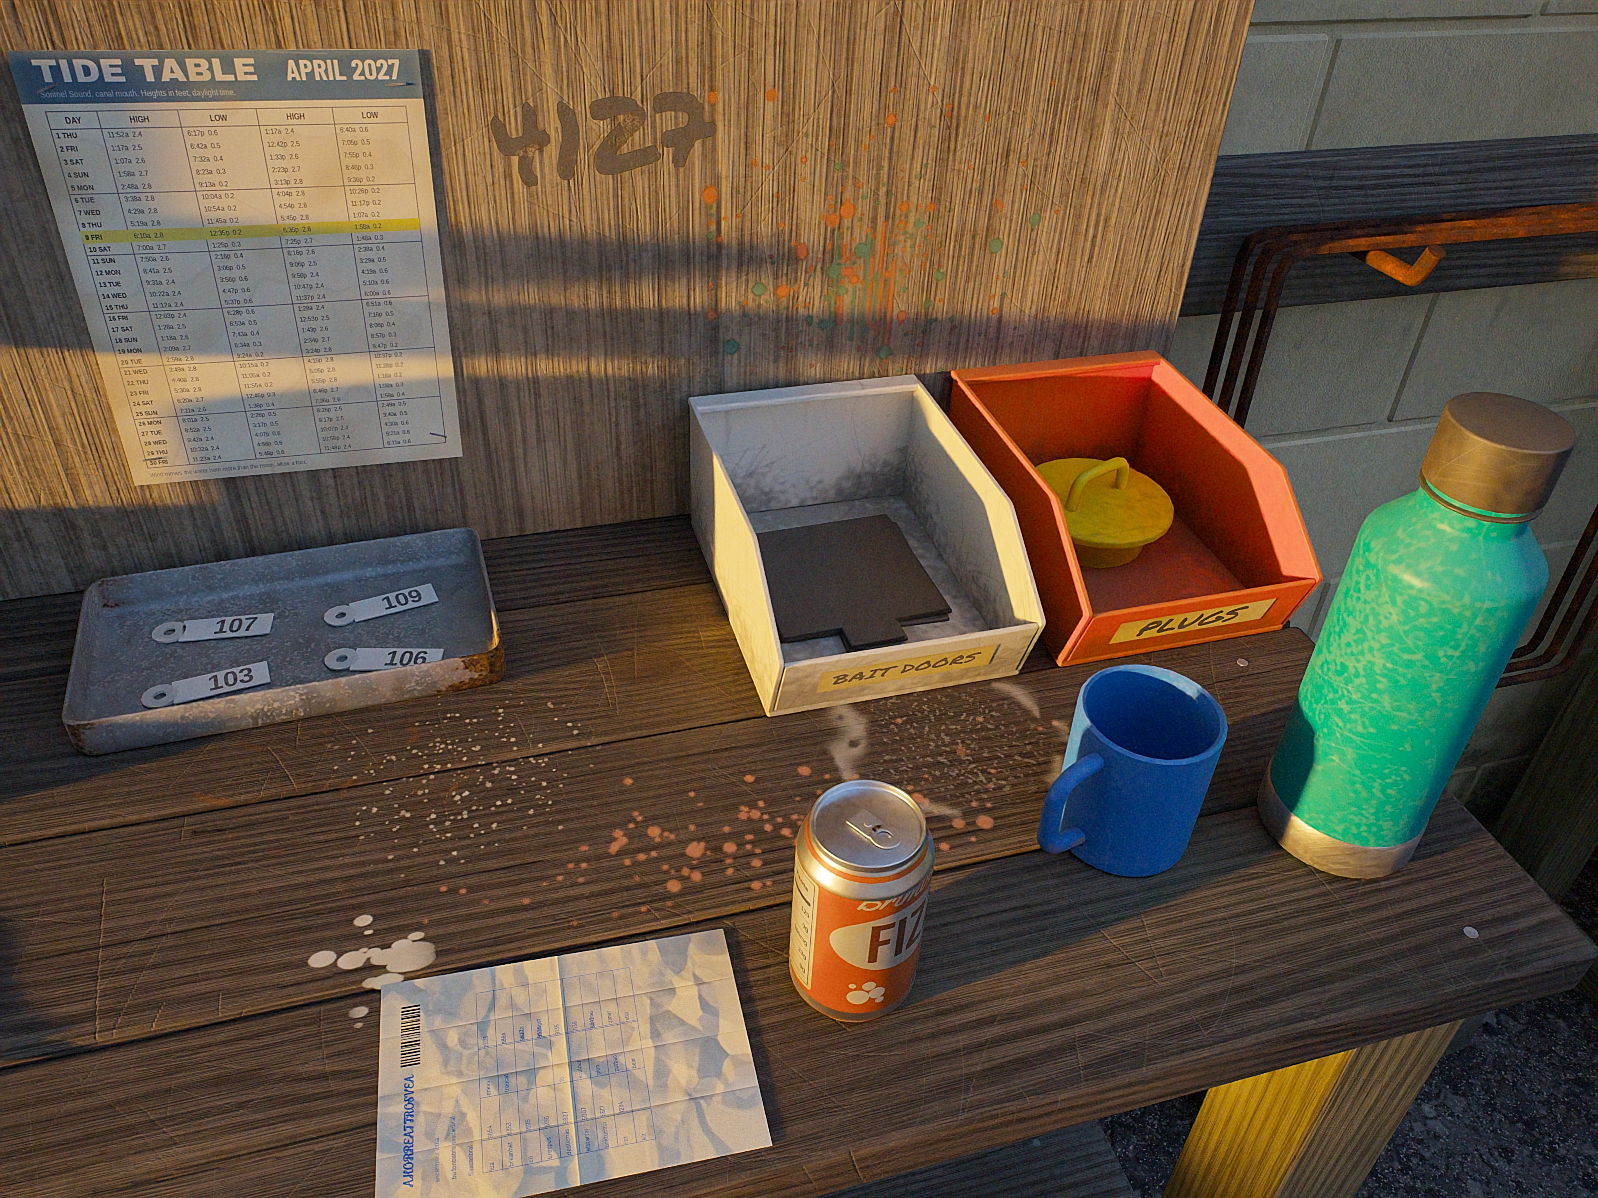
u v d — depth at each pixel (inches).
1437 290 47.83
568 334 34.53
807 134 33.11
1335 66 42.09
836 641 34.45
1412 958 27.12
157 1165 22.32
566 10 29.63
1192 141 36.54
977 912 27.57
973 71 33.38
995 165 35.20
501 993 25.37
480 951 26.19
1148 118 35.69
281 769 30.01
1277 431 51.42
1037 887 28.20
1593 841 69.23
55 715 31.11
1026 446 40.81
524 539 37.93
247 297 31.34
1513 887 28.83
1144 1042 25.19
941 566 37.46
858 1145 23.24
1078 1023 25.47
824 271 35.63
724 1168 22.74
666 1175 22.59
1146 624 33.45
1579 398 55.69
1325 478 53.88
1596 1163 61.25
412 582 35.82
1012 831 29.50
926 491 38.35
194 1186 22.05
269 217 30.40
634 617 35.20
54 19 26.84
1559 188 46.56
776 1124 23.45
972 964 26.48
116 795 29.13
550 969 25.87
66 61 27.31
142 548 34.68
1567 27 43.94
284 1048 24.23
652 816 29.36
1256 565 36.57
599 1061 24.27
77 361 31.20
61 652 32.96
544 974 25.77
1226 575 37.76
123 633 33.50
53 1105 23.11
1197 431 38.49
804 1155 23.01
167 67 27.93
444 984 25.48
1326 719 27.06
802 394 36.95
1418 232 43.42
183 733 30.35
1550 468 22.80
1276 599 34.31
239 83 28.52
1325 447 52.76
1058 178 36.01
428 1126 23.08
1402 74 43.02
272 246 30.80
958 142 34.47
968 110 34.00
